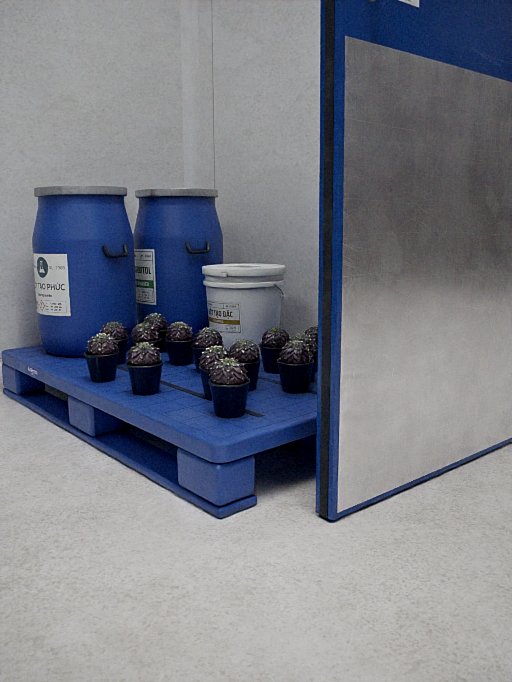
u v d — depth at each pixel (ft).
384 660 2.573
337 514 3.797
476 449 4.730
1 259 6.891
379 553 3.434
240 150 7.622
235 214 7.856
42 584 3.150
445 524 3.752
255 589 3.106
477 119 4.128
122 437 5.152
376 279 3.700
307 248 6.975
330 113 3.363
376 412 3.883
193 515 3.914
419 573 3.226
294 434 4.177
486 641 2.674
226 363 4.222
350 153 3.412
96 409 5.110
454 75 3.904
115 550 3.491
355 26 3.307
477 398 4.628
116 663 2.569
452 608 2.919
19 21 6.633
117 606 2.968
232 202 7.870
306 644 2.685
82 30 7.110
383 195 3.633
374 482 3.976
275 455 4.922
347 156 3.401
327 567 3.301
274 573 3.250
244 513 3.937
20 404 6.369
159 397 4.818
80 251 6.013
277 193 7.226
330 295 3.542
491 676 2.459
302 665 2.553
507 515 3.849
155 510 3.986
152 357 4.851
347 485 3.808
